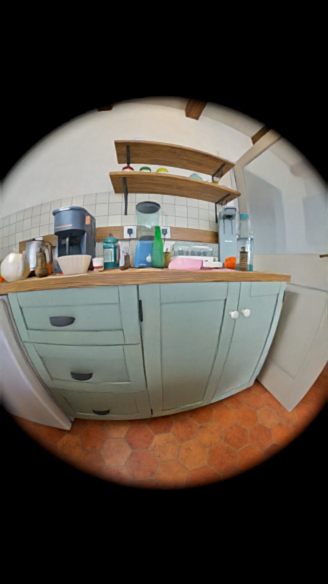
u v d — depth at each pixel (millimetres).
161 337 408
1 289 229
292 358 512
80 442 342
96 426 468
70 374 375
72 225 471
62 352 341
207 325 434
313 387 473
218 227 853
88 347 357
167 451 370
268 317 512
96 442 371
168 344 420
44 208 615
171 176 569
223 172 732
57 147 473
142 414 493
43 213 624
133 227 773
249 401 602
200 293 390
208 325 435
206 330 439
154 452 363
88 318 346
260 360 581
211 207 876
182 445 400
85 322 346
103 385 403
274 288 467
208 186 640
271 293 468
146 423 538
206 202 858
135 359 399
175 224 860
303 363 432
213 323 438
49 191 594
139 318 391
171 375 461
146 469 270
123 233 778
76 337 341
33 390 282
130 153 567
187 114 548
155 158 639
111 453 329
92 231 638
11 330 260
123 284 318
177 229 841
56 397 378
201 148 724
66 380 376
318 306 387
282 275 438
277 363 624
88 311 341
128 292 345
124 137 590
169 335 412
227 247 785
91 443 357
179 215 849
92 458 276
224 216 688
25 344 302
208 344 458
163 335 407
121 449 362
